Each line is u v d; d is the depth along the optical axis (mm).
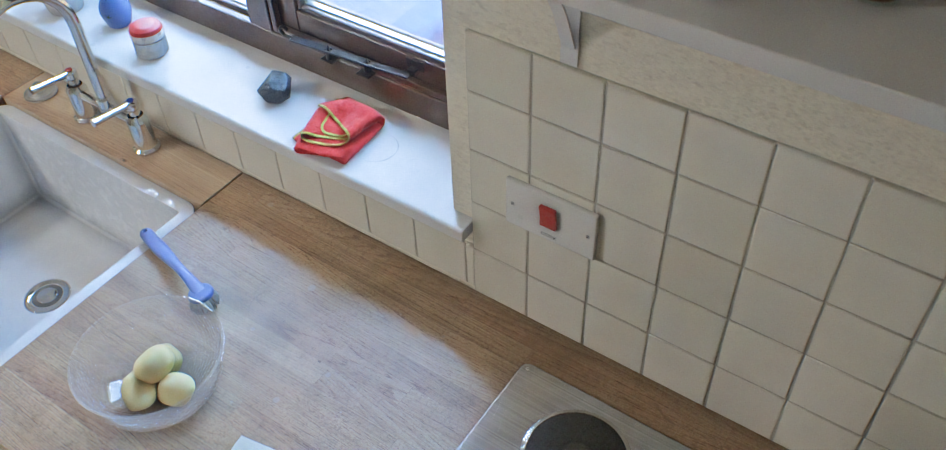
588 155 1139
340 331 1437
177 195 1686
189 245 1578
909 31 734
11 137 1916
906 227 932
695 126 1011
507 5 1073
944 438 1083
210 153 1753
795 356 1145
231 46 1717
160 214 1711
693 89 991
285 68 1663
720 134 997
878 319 1029
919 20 745
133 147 1758
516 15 1075
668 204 1110
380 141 1510
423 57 1492
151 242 1562
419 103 1528
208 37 1741
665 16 758
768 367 1187
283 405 1341
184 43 1728
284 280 1515
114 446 1298
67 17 1600
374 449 1286
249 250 1566
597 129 1102
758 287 1108
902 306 998
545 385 1346
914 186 907
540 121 1151
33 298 1814
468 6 1111
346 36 1564
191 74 1656
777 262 1065
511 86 1142
